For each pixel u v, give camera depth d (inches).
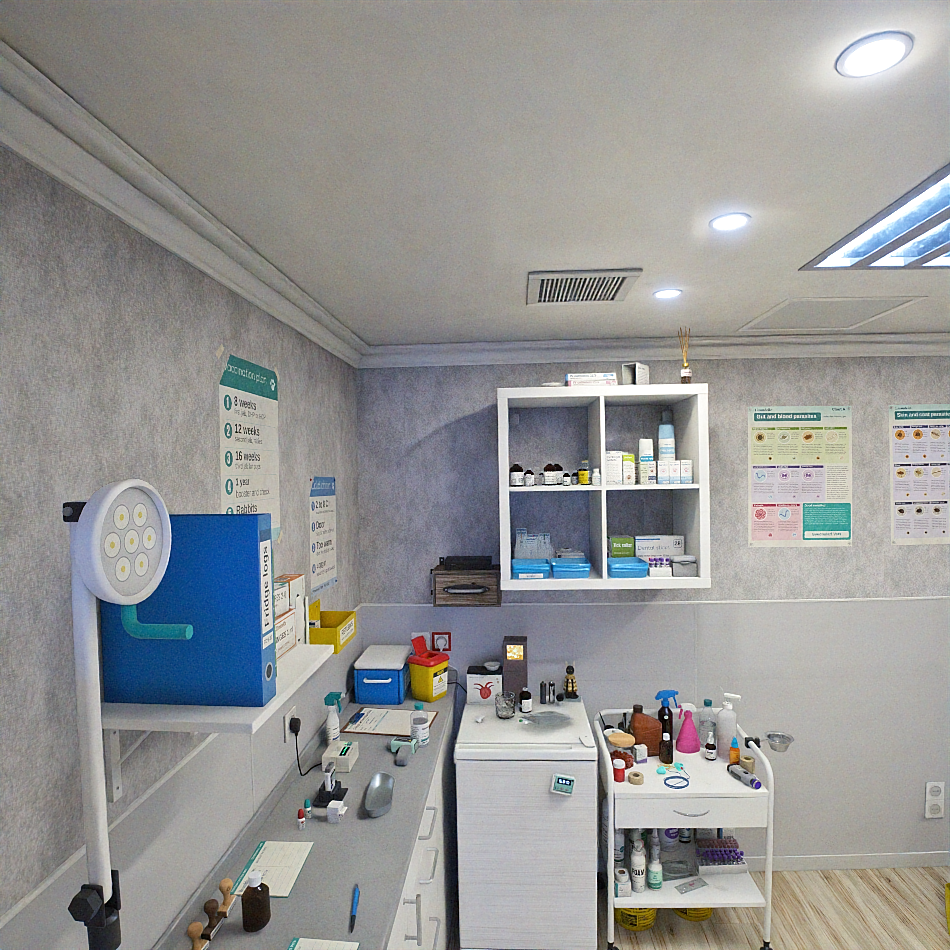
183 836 47.35
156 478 45.74
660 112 35.55
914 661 100.22
